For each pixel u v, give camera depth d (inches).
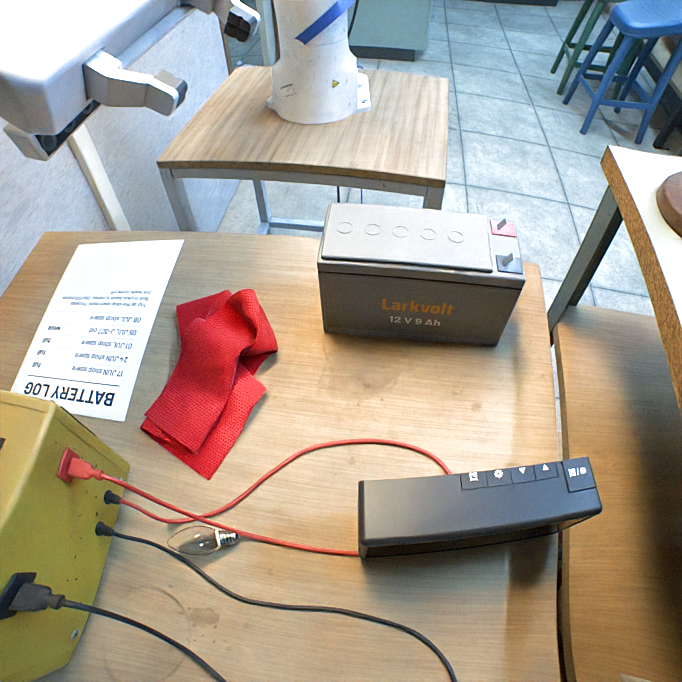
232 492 12.62
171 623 10.39
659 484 16.14
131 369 14.81
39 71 6.31
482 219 13.23
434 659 9.92
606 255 52.96
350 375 14.67
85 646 10.02
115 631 10.21
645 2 59.89
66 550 9.23
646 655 12.98
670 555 14.59
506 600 10.69
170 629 10.30
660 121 74.23
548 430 13.46
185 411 13.60
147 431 13.49
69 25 6.77
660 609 13.66
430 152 25.16
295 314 15.97
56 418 8.91
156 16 8.86
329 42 22.74
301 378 14.63
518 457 13.03
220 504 12.41
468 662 9.82
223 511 12.29
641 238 12.22
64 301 16.58
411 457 13.17
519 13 108.06
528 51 91.58
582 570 14.52
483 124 69.41
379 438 13.52
